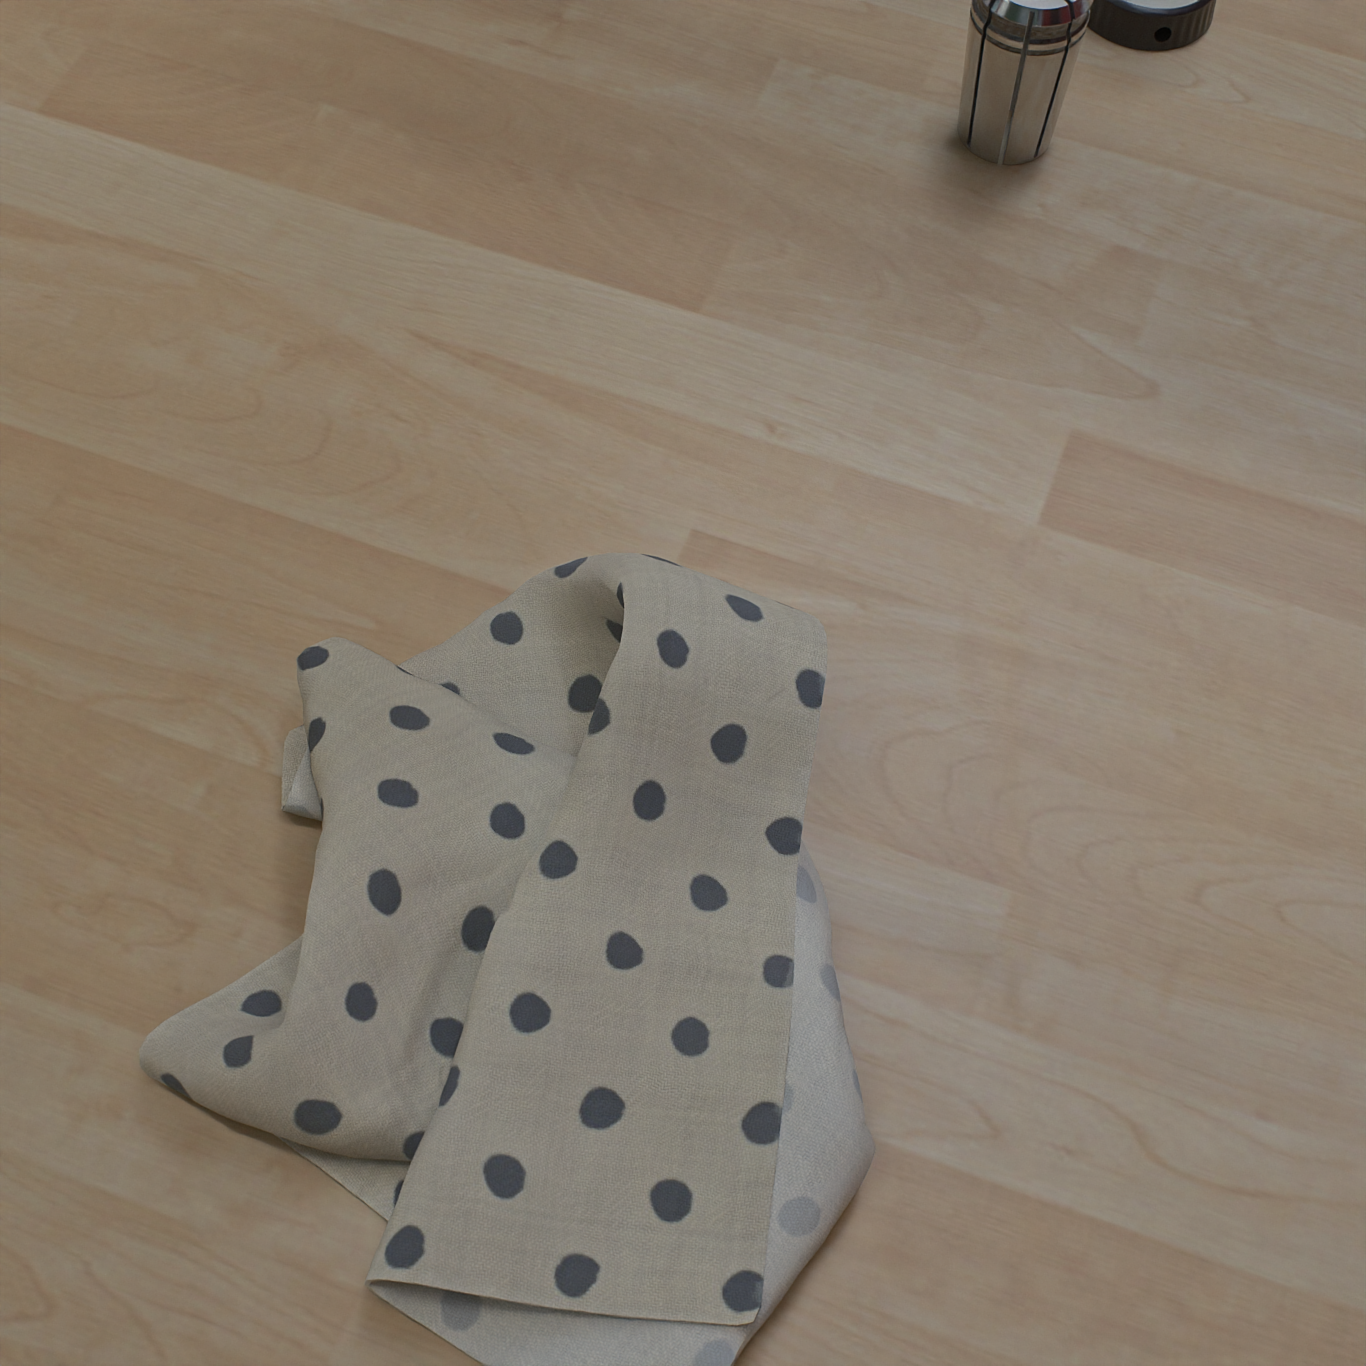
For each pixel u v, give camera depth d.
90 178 0.539
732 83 0.567
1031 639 0.476
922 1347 0.392
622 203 0.542
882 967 0.432
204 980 0.425
